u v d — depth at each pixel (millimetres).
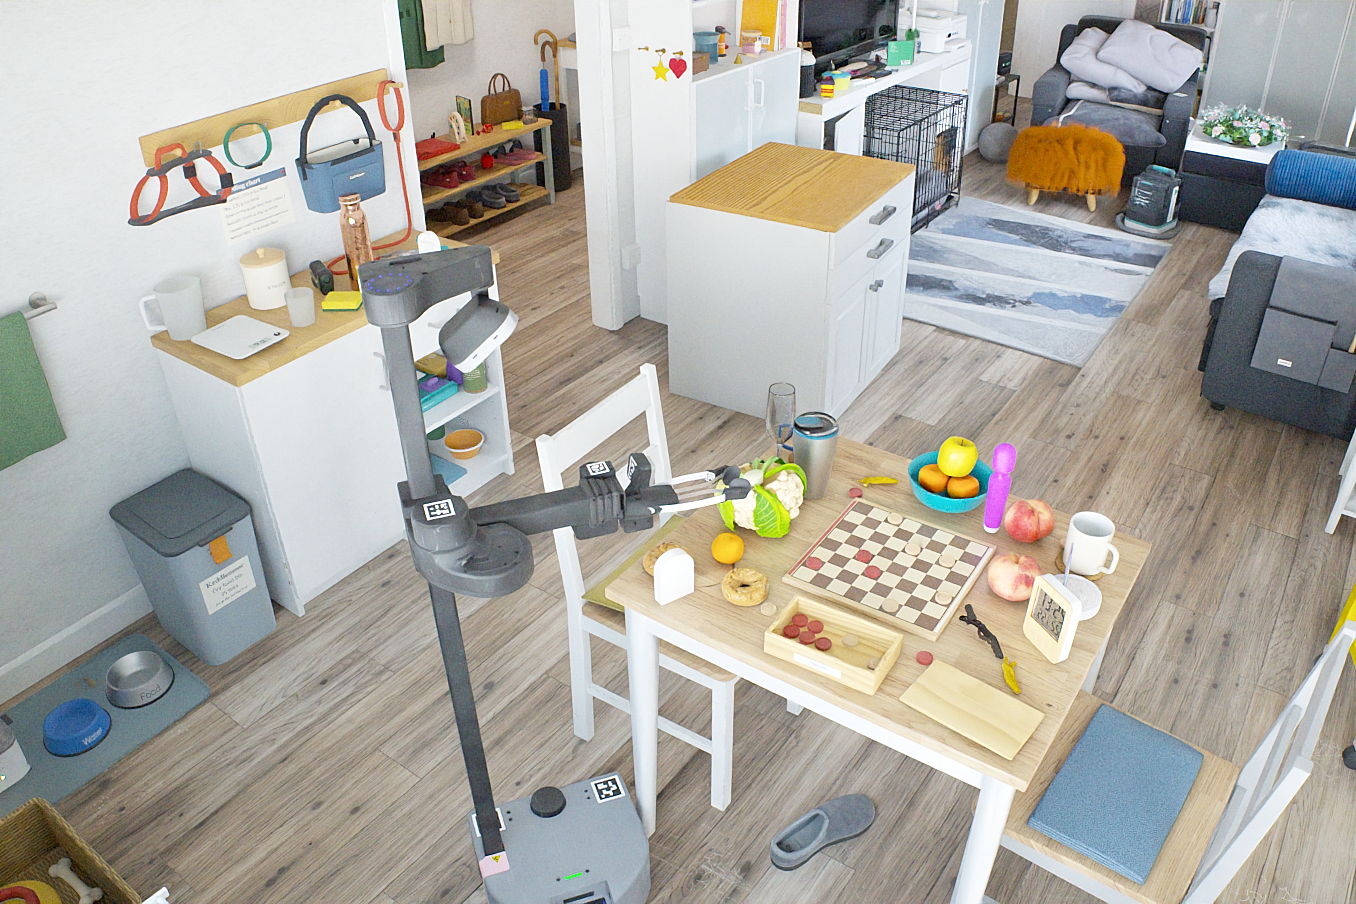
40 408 2387
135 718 2561
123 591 2838
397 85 2950
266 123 2691
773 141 4415
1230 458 3531
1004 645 1738
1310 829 2221
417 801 2362
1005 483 1923
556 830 2108
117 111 2408
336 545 2913
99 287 2515
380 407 2894
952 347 4254
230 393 2528
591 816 2138
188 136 2567
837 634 1760
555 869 2026
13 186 2261
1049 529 1939
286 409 2623
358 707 2613
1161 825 1724
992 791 1573
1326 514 3240
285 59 2744
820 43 4694
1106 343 4282
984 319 4448
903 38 5424
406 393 1472
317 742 2511
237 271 2841
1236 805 1792
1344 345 3351
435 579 1512
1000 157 6297
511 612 2923
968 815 2307
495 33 5425
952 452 2018
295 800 2358
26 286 2359
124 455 2719
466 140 5197
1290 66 6509
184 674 2699
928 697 1622
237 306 2800
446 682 2691
